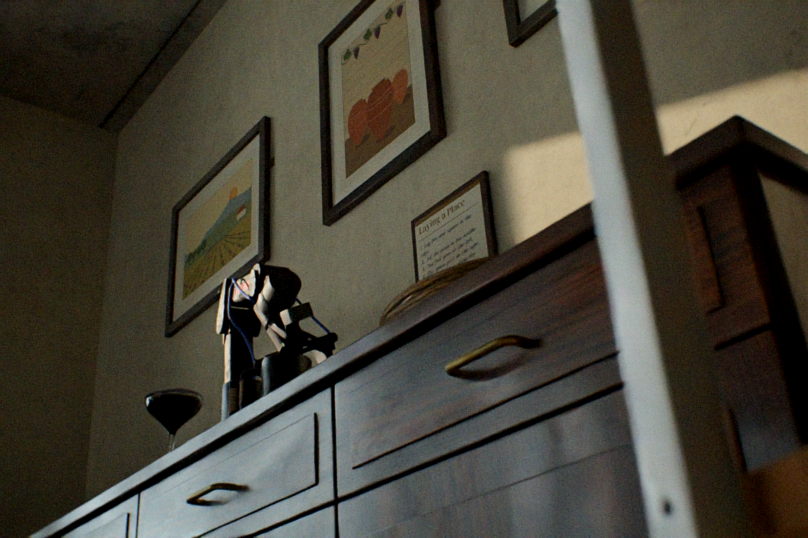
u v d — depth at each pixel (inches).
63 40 135.28
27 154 143.83
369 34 94.55
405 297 49.31
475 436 39.50
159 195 133.23
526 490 36.14
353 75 95.15
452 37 83.05
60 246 141.03
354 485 45.58
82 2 128.88
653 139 14.17
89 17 131.52
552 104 70.09
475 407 39.70
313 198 96.41
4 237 136.06
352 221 89.10
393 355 45.61
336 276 89.00
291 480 50.00
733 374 30.36
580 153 66.40
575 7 15.57
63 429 130.05
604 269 35.74
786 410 28.59
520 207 70.16
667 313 12.69
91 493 126.26
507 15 75.78
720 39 58.78
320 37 104.18
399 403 44.02
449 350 42.01
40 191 142.66
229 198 112.46
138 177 142.53
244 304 78.26
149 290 127.32
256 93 114.57
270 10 117.35
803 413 28.69
